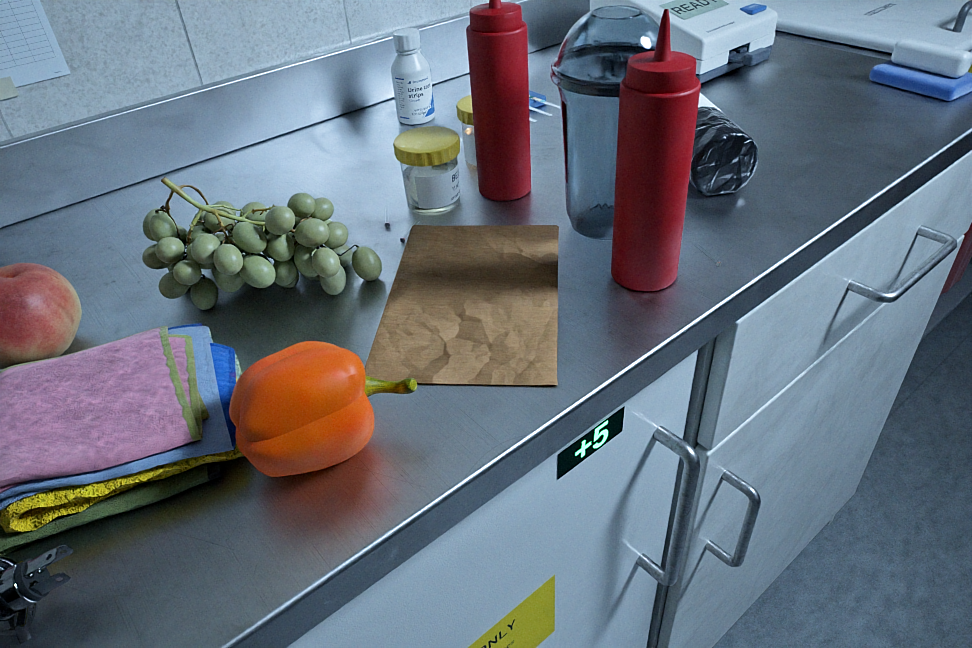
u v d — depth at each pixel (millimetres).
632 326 524
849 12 1135
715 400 645
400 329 535
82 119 721
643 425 598
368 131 857
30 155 697
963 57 811
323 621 423
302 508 407
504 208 681
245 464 437
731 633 1241
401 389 430
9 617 349
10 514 380
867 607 1264
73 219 717
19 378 454
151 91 759
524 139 661
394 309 555
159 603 364
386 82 925
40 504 385
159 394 432
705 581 900
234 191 746
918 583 1294
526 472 458
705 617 991
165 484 418
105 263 642
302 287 592
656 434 617
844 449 1090
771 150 749
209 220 558
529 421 452
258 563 380
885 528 1391
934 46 837
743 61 909
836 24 1087
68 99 712
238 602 362
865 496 1454
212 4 760
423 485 416
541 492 531
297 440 388
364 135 847
